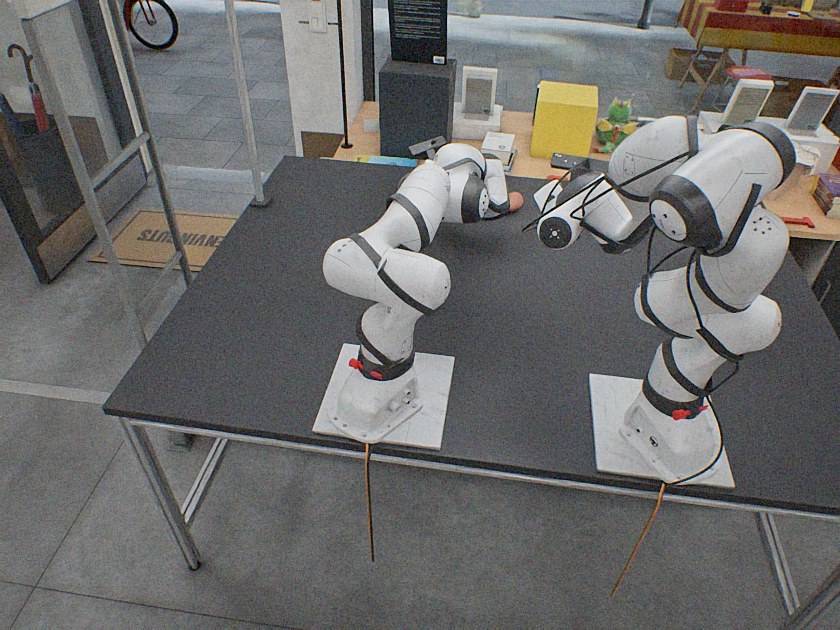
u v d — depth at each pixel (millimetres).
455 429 1331
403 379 1301
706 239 840
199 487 1849
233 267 1769
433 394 1393
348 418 1298
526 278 1761
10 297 2853
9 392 2396
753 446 1311
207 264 1778
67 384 2438
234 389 1405
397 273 1120
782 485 1234
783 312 1669
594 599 1822
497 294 1700
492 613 1784
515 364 1489
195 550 1824
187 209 3498
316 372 1453
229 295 1670
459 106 3004
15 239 3229
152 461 1529
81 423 2288
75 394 2394
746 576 1883
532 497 2091
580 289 1727
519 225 1982
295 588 1828
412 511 2040
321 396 1395
